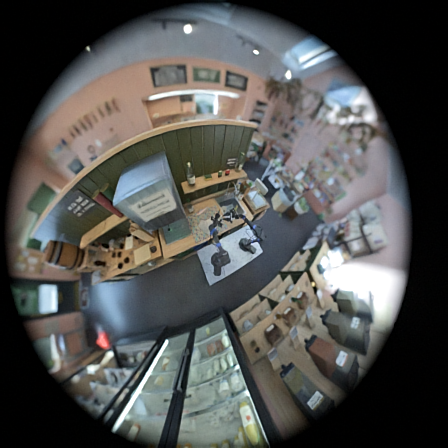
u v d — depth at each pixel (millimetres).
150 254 1013
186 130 509
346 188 1282
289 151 2817
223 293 1612
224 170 1030
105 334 932
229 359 493
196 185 905
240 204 1344
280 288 1263
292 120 1952
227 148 775
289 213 2305
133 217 492
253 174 3127
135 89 887
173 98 1846
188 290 1619
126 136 1747
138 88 904
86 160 1365
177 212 689
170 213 658
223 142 709
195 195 1204
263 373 411
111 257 949
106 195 467
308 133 1769
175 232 1107
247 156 2938
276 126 2800
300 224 2305
